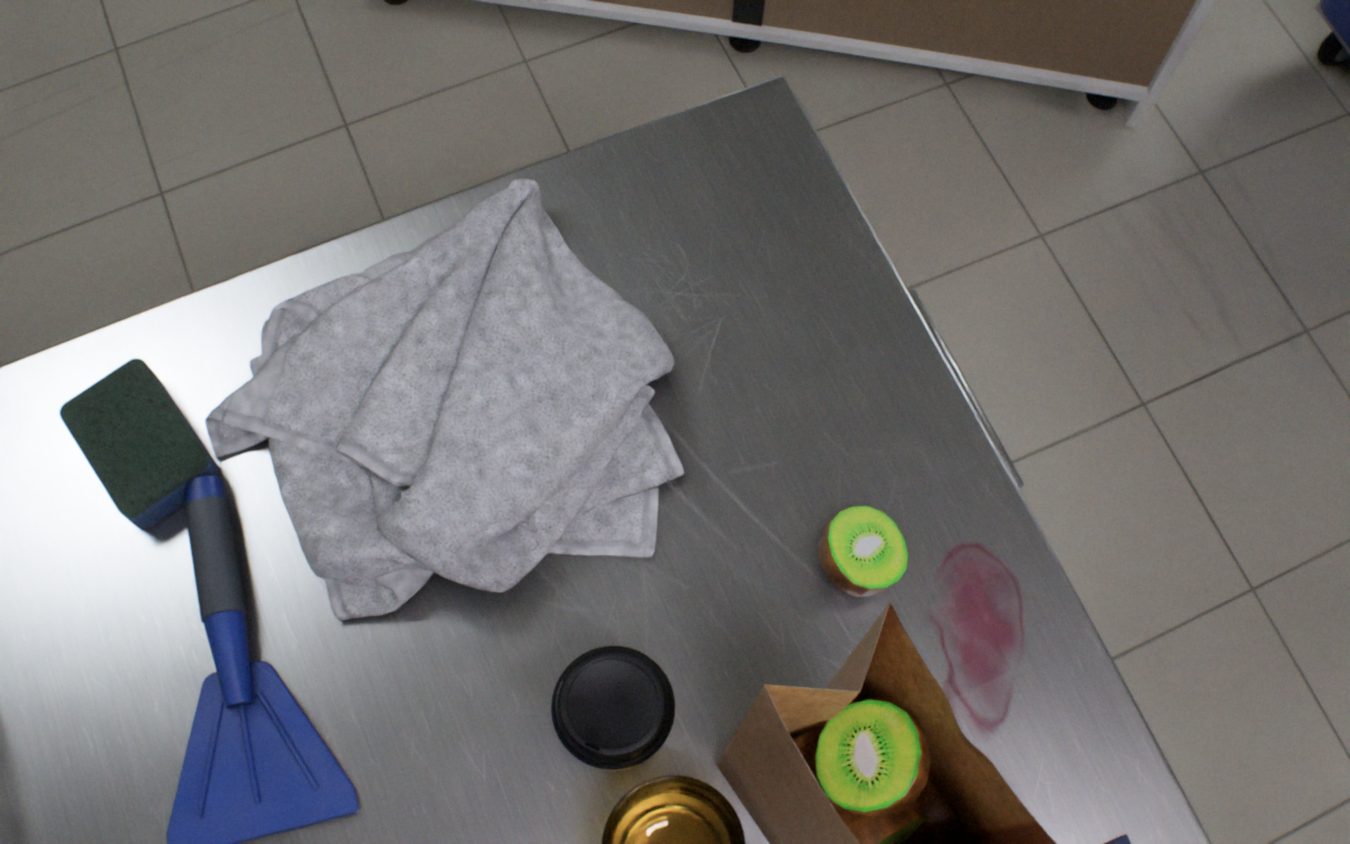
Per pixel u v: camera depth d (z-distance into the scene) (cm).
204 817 75.7
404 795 77.1
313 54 205.0
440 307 83.8
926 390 87.5
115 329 88.1
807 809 59.7
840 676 68.6
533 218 87.6
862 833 62.6
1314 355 188.7
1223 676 170.8
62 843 75.5
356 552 77.5
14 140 198.3
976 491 84.9
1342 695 170.0
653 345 84.6
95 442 81.6
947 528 83.9
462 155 198.3
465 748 78.2
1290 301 192.0
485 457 78.8
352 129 199.8
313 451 83.8
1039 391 185.6
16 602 80.9
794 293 90.0
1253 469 181.8
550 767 77.9
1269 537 178.1
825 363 88.1
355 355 84.1
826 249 91.3
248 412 83.4
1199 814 164.1
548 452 79.5
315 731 77.8
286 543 82.7
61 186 195.3
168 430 82.0
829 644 81.0
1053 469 181.3
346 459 82.5
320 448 82.9
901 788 60.3
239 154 197.8
